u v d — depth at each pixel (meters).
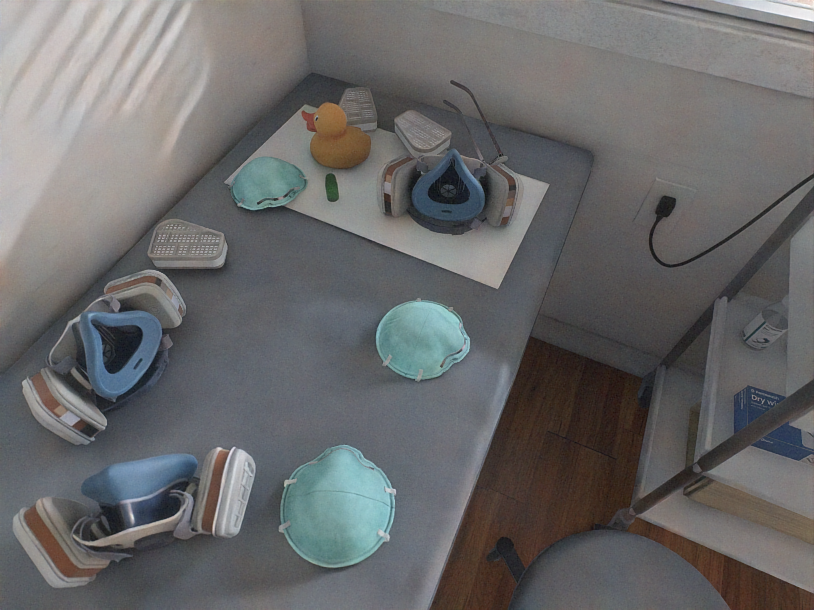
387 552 0.593
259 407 0.694
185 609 0.557
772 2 0.809
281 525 0.602
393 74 1.132
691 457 1.217
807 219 0.989
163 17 0.796
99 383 0.622
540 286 0.828
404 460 0.655
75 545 0.507
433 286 0.815
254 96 1.066
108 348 0.709
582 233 1.242
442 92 1.115
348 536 0.572
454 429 0.682
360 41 1.105
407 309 0.739
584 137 1.055
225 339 0.755
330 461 0.616
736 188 1.002
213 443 0.664
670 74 0.900
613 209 1.155
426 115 1.075
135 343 0.712
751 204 1.013
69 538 0.519
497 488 1.345
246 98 1.045
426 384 0.716
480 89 1.072
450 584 1.215
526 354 1.577
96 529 0.536
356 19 1.071
